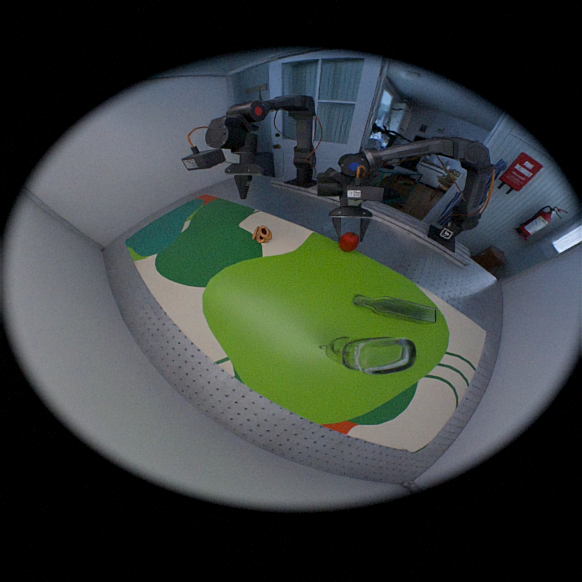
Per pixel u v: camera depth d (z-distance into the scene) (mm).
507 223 539
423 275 382
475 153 107
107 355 148
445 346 269
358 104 410
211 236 440
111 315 248
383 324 307
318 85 316
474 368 222
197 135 373
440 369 238
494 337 263
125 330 255
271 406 211
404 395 214
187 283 350
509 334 232
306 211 516
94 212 302
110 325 219
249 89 437
